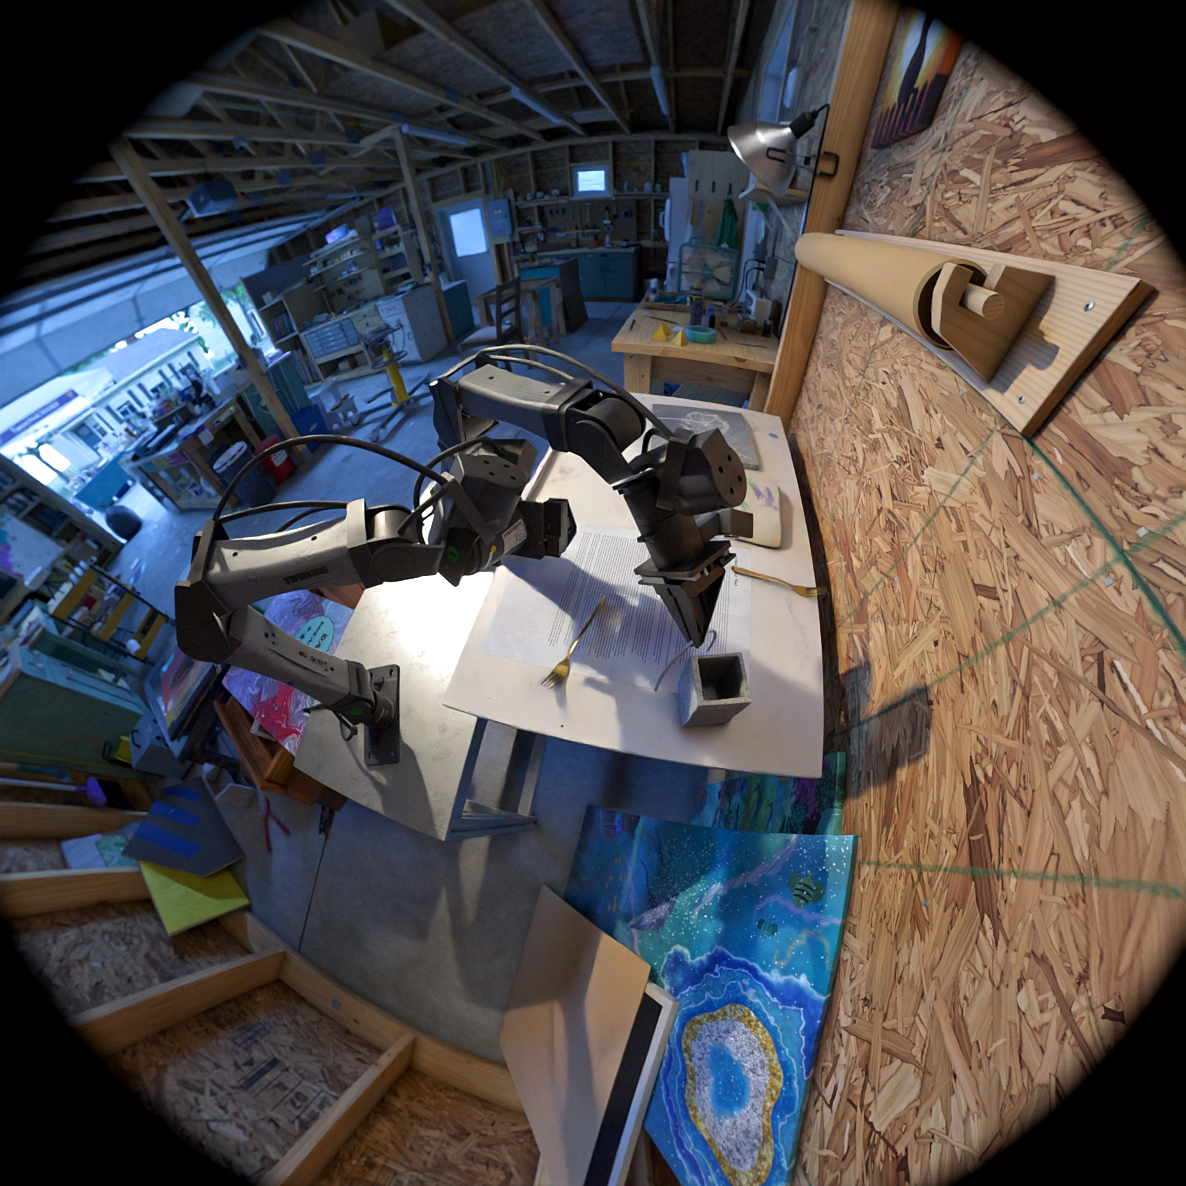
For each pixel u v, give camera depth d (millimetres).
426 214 3490
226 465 1683
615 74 1153
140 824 654
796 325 713
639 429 344
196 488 2089
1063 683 134
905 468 394
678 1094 261
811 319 682
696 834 627
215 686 755
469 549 356
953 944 143
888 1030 147
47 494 1381
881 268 221
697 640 425
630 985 475
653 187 2929
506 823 771
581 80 1212
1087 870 79
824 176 363
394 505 327
